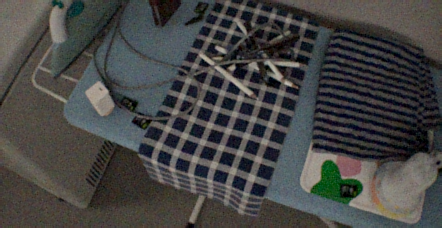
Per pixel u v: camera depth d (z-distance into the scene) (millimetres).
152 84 712
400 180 528
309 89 709
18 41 815
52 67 725
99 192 1515
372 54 687
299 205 615
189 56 741
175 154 647
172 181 723
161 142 658
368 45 685
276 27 716
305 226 1446
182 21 786
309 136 667
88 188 1407
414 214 592
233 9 792
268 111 687
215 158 643
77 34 738
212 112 687
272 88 708
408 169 502
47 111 1009
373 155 620
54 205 1484
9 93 825
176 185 740
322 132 645
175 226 1454
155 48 756
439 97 700
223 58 699
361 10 840
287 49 668
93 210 1479
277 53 743
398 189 540
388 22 835
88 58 1144
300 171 638
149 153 649
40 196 1501
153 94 708
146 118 679
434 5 728
